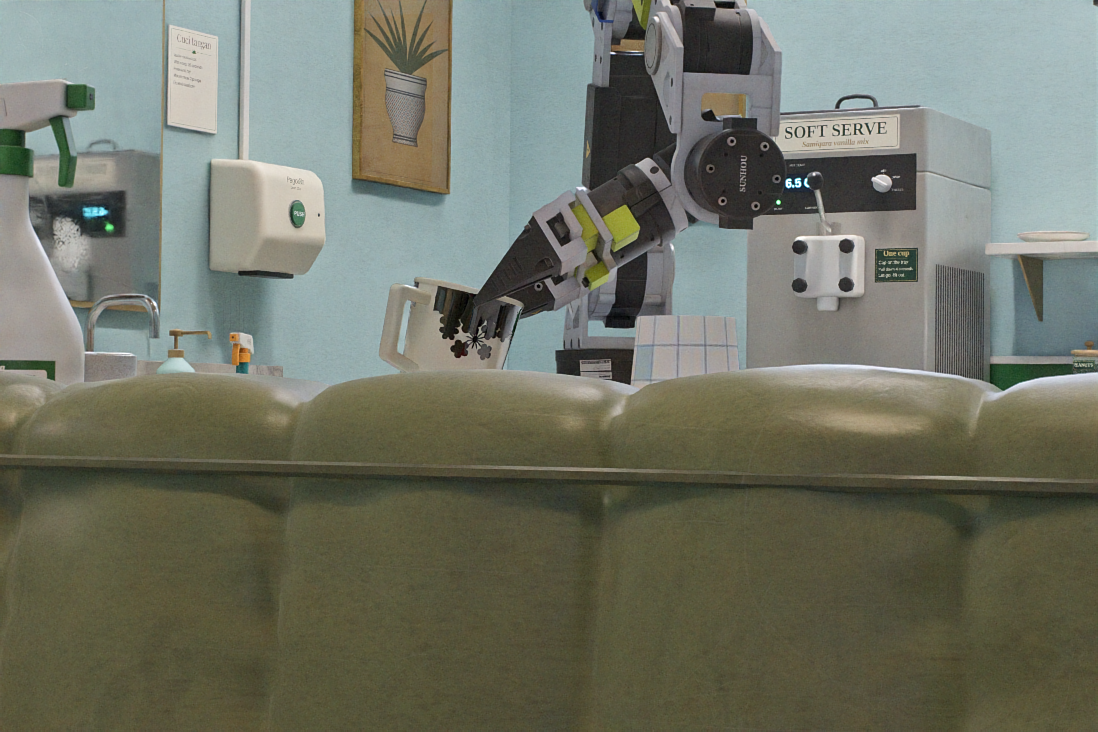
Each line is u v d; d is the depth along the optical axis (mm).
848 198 5130
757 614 980
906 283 5062
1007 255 5297
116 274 4652
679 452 1011
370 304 5522
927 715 946
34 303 1487
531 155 6090
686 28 1617
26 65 4416
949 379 985
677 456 1012
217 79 4974
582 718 1027
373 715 1066
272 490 1126
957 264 5226
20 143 1509
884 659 956
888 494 966
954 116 5541
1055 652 923
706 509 1001
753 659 979
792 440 985
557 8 6065
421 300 1594
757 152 1554
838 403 986
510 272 1572
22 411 1213
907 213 5065
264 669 1109
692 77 1591
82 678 1145
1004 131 5481
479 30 5981
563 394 1061
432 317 1597
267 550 1118
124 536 1148
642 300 1888
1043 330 5424
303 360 5274
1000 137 5485
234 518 1124
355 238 5465
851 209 5126
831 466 975
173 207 4852
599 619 1032
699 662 992
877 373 997
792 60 5744
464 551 1058
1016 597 934
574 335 1908
